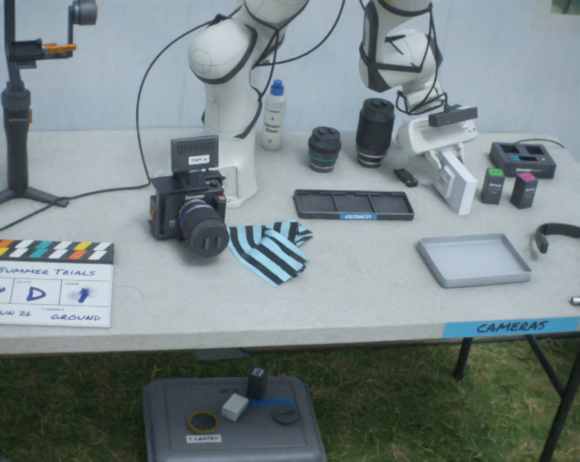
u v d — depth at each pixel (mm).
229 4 2408
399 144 2494
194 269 1988
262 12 1959
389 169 2408
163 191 1990
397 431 2739
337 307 1934
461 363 2900
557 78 2693
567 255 2175
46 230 2044
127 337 1810
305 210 2201
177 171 1910
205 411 2469
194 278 1963
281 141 2431
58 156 2297
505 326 1972
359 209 2228
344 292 1977
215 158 1932
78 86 2448
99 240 2035
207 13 2411
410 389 2890
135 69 2454
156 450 2363
